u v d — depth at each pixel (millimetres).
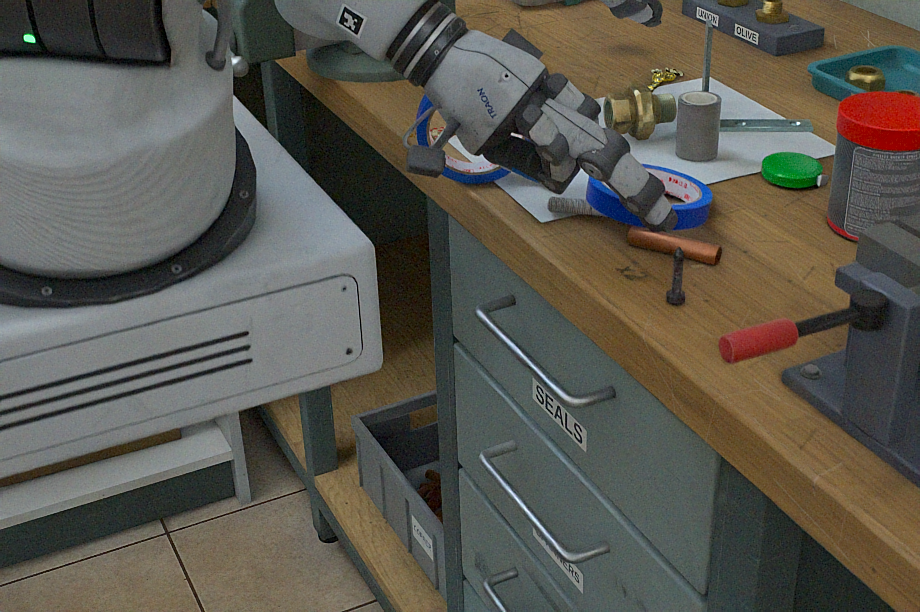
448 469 1366
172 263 615
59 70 534
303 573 1946
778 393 790
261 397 654
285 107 1637
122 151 552
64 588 1930
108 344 600
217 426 2098
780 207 1014
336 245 641
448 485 1379
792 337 665
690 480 899
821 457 733
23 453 606
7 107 539
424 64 907
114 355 604
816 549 941
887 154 912
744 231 980
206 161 595
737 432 776
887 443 720
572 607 1151
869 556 686
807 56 1317
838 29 1390
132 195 569
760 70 1285
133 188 567
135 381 616
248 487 2082
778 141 1123
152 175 568
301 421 1915
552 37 1391
